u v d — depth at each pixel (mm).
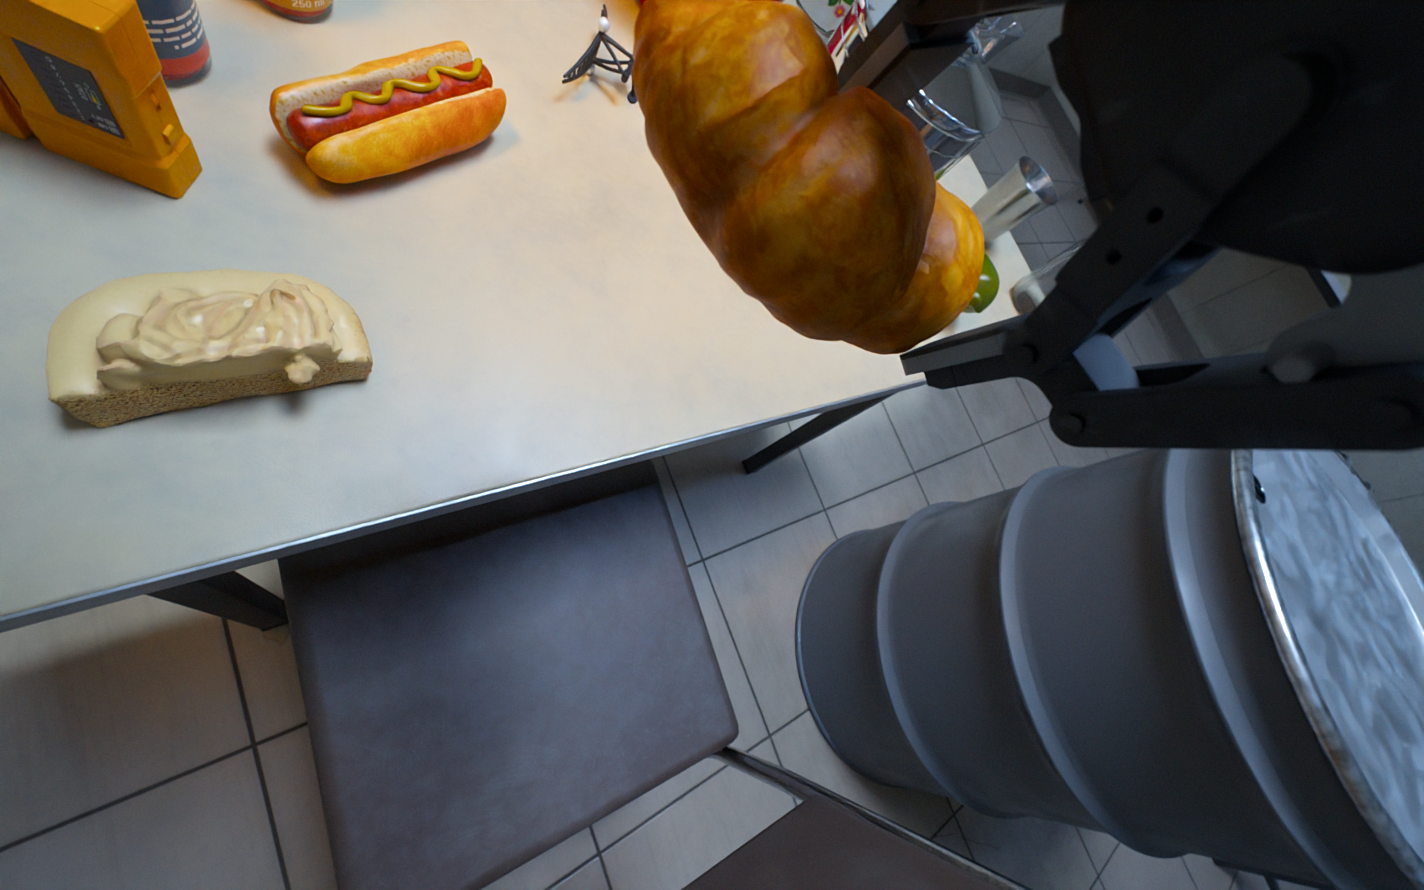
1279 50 78
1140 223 96
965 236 150
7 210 277
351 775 482
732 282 510
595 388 404
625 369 422
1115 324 128
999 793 934
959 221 150
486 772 530
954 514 1100
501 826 522
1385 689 710
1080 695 746
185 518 271
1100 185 105
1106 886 1502
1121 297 104
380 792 488
